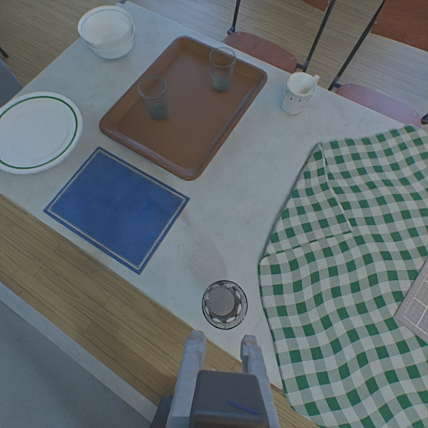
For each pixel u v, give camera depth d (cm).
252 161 65.0
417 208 60.6
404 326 52.0
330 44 180.4
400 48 178.9
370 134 67.7
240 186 62.7
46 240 133.1
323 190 61.9
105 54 71.6
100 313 121.1
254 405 10.1
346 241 57.9
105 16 74.9
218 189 62.4
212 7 193.7
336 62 174.6
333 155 65.4
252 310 53.1
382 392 48.2
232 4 194.8
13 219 137.0
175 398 16.1
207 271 55.8
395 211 60.3
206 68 75.1
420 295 53.7
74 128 65.6
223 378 12.0
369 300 53.7
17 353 115.5
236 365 113.8
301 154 65.7
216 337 51.4
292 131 68.1
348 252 57.1
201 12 191.8
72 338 117.5
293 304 53.4
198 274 55.6
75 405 108.9
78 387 111.1
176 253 57.1
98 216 59.6
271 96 72.0
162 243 57.9
